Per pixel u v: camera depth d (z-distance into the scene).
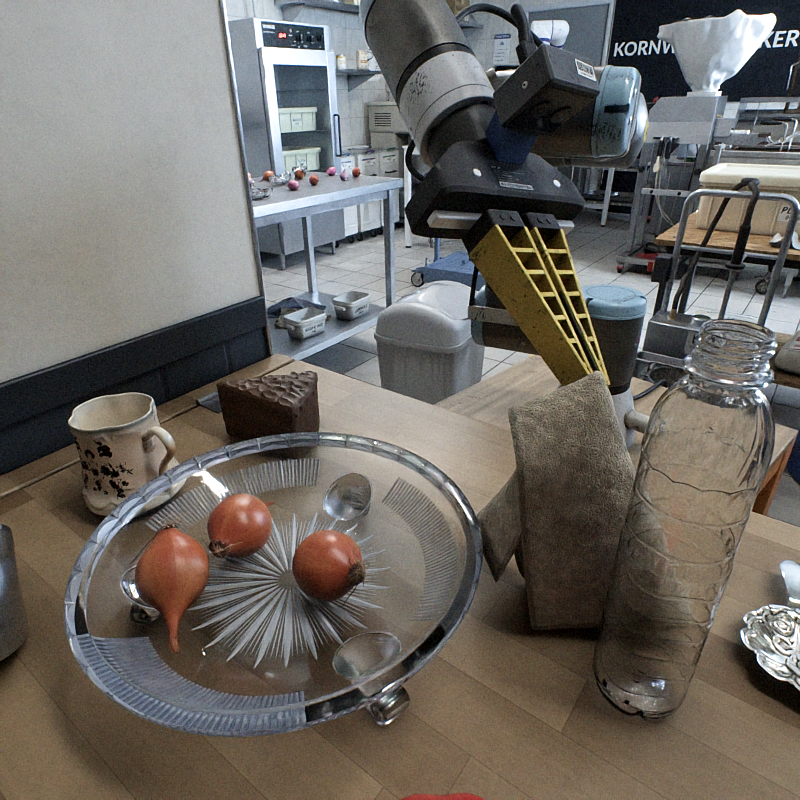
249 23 3.810
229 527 0.388
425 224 0.337
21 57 0.488
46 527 0.491
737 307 3.631
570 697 0.343
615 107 0.413
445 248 5.204
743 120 4.138
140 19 0.555
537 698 0.343
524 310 0.333
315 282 3.308
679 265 4.164
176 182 0.632
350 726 0.330
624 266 4.541
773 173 2.303
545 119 0.331
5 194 0.506
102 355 0.611
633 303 0.685
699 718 0.330
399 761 0.312
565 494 0.326
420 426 0.628
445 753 0.315
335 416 0.652
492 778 0.303
